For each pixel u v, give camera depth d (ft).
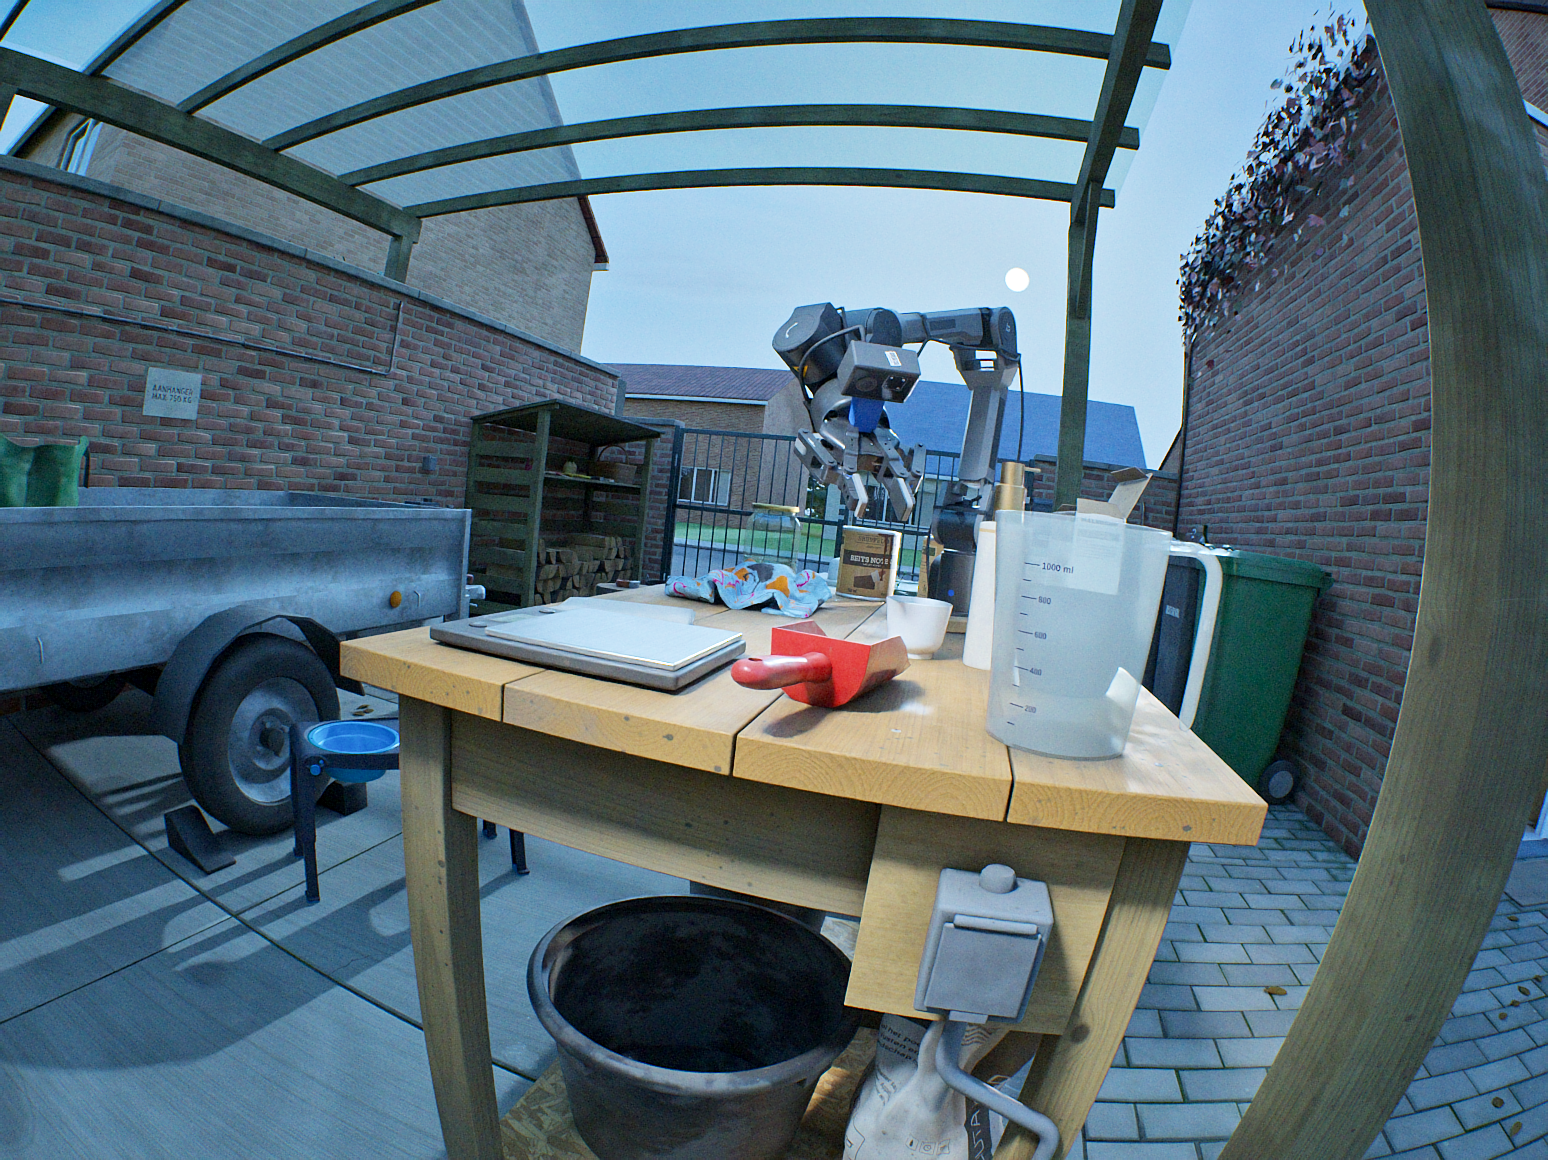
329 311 10.514
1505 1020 2.797
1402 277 6.254
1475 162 0.888
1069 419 9.226
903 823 1.467
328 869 5.087
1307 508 9.483
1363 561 7.541
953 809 1.335
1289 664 8.381
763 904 3.511
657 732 1.485
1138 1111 3.206
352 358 11.294
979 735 1.582
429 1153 2.592
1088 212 7.909
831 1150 2.434
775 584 3.431
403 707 1.830
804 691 1.724
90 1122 1.720
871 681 1.740
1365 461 7.596
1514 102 0.797
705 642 1.972
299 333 9.995
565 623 2.006
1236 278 12.789
